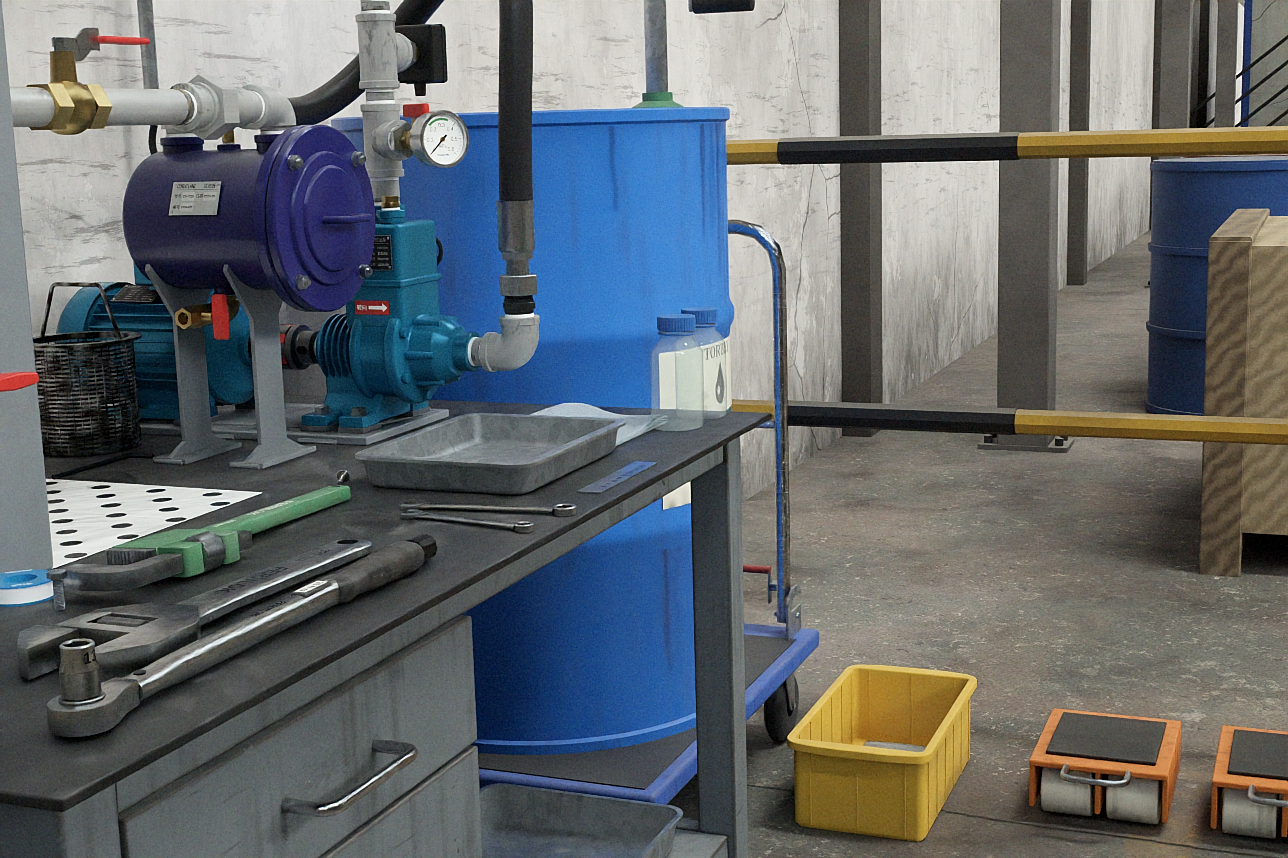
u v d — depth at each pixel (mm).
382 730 1286
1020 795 2637
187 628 1141
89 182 2191
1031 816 2557
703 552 2034
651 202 2279
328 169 1754
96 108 1491
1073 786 2523
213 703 1056
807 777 2523
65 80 1470
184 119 1619
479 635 2338
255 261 1742
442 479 1649
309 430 1962
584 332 2255
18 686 1100
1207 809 2564
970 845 2462
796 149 2823
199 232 1749
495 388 2268
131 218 1778
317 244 1739
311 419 1960
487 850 2062
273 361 1840
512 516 1543
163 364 2041
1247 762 2471
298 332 2025
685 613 2409
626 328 2277
